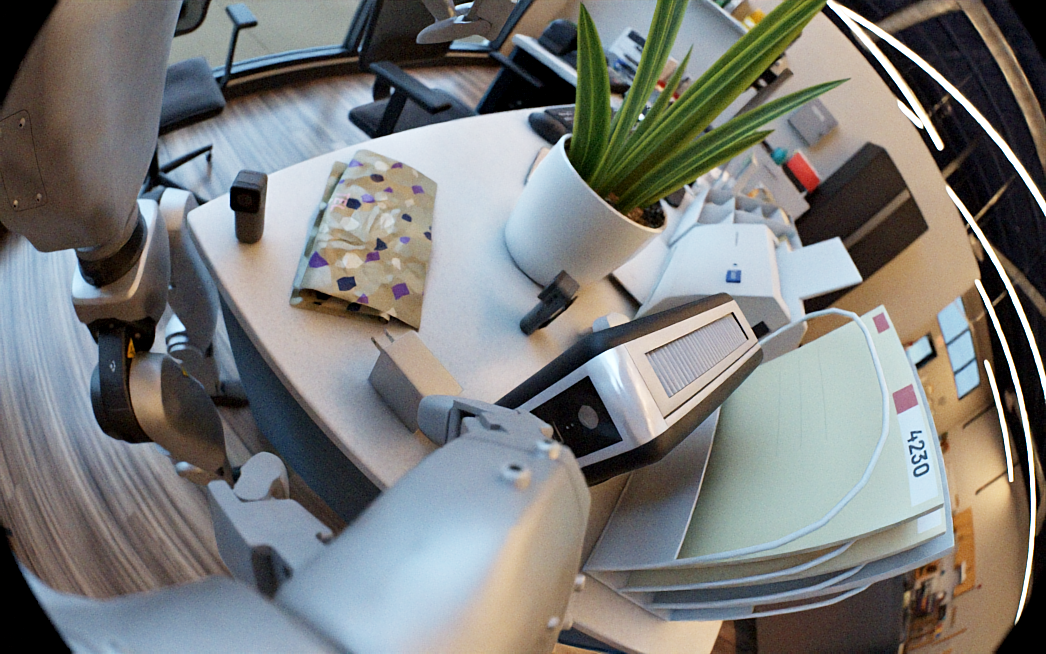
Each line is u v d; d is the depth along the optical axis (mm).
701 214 816
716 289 444
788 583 207
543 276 446
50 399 335
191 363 521
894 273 2339
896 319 2488
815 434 239
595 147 373
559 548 64
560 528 67
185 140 982
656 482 333
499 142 597
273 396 423
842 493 175
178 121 569
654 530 274
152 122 150
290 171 346
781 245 591
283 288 286
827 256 465
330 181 368
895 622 542
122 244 176
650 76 214
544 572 56
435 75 2249
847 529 149
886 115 1755
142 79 100
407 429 291
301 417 381
